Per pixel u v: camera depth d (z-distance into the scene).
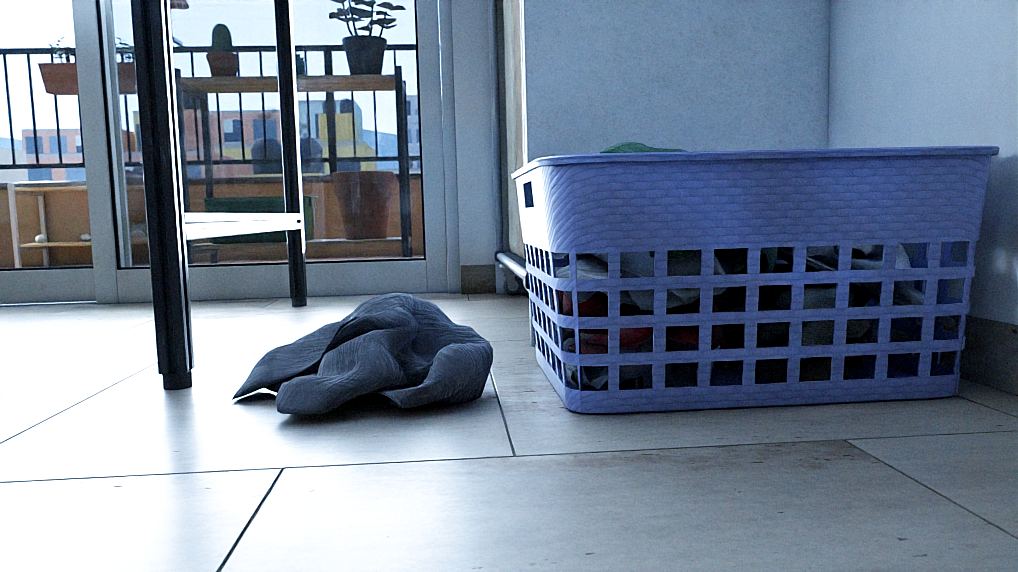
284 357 0.920
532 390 0.905
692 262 0.777
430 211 2.020
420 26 1.971
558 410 0.811
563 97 1.163
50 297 1.999
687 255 0.769
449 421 0.780
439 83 1.989
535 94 1.160
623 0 1.156
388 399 0.880
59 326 1.586
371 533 0.510
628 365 0.818
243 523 0.532
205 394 0.930
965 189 0.772
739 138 1.191
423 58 1.979
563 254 0.938
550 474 0.615
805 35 1.183
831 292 0.874
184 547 0.496
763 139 1.194
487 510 0.544
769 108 1.190
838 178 0.758
